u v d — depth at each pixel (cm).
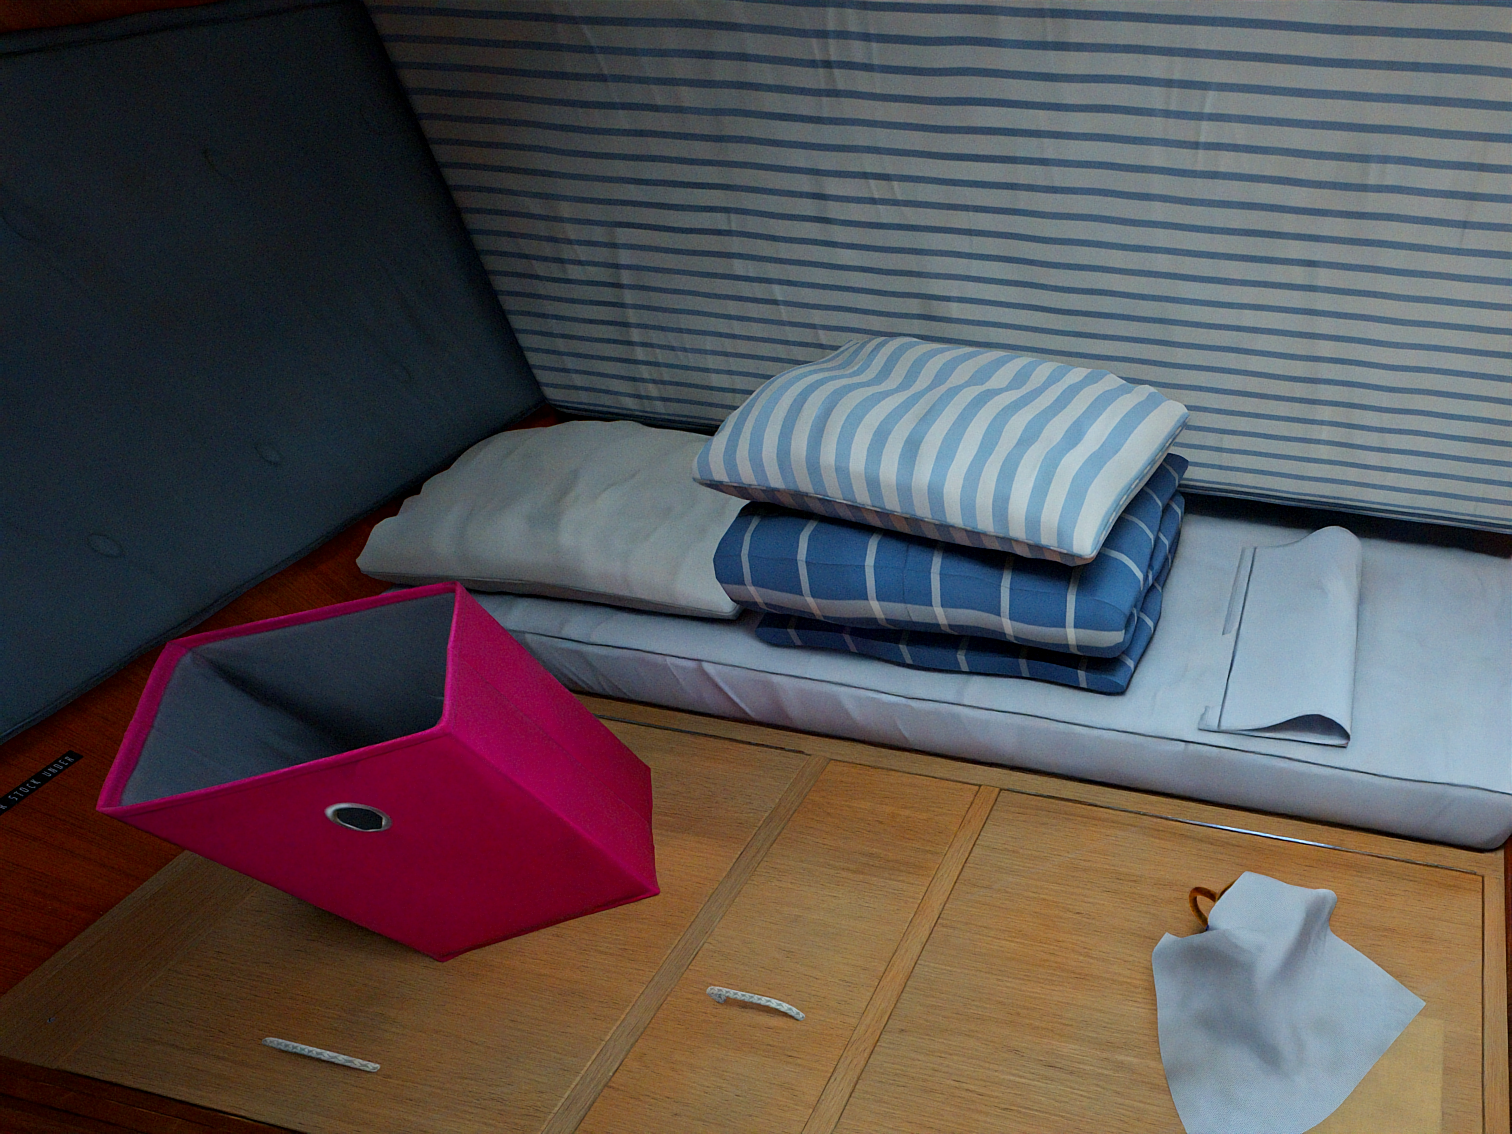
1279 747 81.3
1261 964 66.6
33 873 75.8
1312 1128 69.0
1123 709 83.9
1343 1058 72.8
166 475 76.7
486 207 93.3
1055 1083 71.5
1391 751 80.9
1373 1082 71.6
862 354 78.4
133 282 72.2
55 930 77.9
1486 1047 74.2
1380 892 84.7
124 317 72.2
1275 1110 69.8
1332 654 82.9
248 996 75.5
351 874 64.9
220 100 75.5
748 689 90.9
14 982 76.0
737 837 87.9
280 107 79.5
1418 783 79.9
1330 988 77.3
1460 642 90.9
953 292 88.9
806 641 87.2
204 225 75.8
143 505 75.7
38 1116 62.3
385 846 64.2
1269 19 69.0
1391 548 102.5
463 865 69.2
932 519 69.7
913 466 67.7
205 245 76.2
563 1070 71.6
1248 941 66.5
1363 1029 74.6
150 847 83.3
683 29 78.0
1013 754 90.7
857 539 74.6
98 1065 71.2
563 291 98.2
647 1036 73.7
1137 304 85.9
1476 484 91.4
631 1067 71.9
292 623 66.3
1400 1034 74.5
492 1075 71.2
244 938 79.3
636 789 87.9
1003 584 74.4
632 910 81.9
